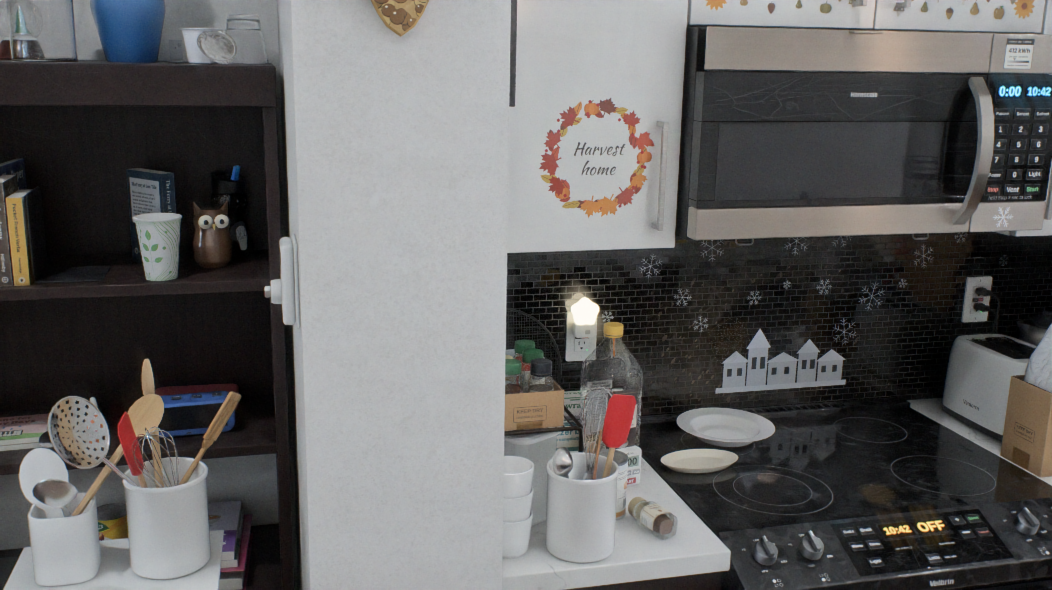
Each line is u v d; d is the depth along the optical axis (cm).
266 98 171.7
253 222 205.2
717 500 195.8
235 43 178.6
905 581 179.8
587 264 225.6
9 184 172.7
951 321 253.3
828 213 192.4
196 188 200.9
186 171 199.7
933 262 248.0
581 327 225.3
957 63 191.9
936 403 253.9
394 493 149.8
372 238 140.2
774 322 240.8
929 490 202.2
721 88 181.3
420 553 153.1
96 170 195.6
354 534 149.7
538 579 168.4
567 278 225.1
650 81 185.8
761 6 187.8
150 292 175.8
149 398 157.6
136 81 166.0
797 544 182.3
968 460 217.6
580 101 183.3
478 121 140.2
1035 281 256.9
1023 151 200.1
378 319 143.1
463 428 150.1
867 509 193.2
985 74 195.2
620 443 174.4
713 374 239.9
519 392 177.0
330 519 148.2
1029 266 255.3
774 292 239.0
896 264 245.5
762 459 215.9
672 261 230.5
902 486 203.8
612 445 173.7
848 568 179.3
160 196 184.1
